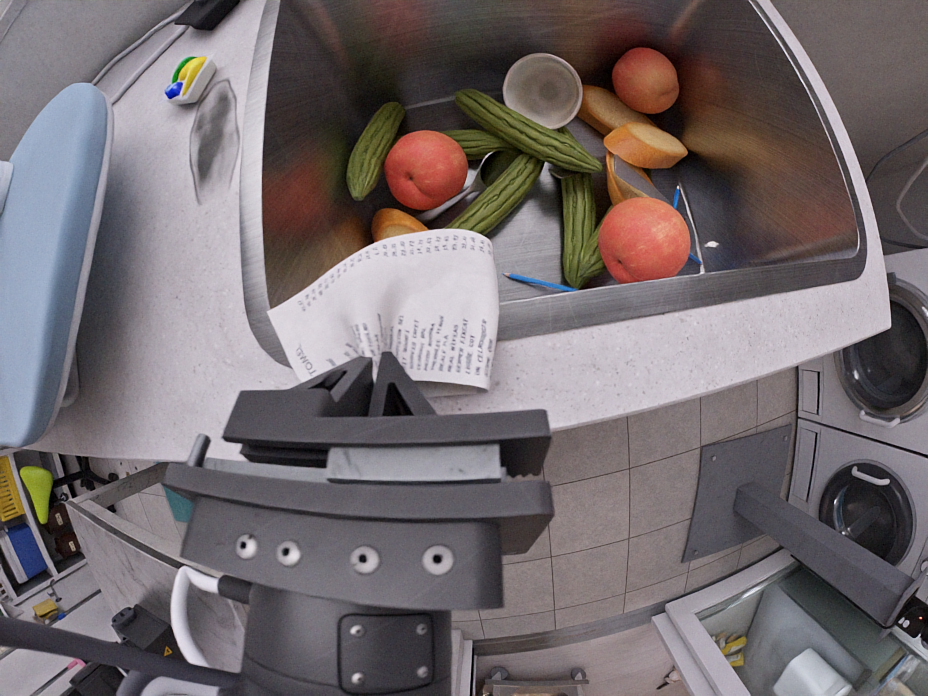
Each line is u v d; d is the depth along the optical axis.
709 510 0.936
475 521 0.060
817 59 0.213
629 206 0.228
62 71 0.113
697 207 0.317
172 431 0.157
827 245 0.147
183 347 0.153
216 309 0.150
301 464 0.084
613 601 0.990
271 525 0.061
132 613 0.237
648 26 0.215
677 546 0.963
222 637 0.247
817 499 0.722
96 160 0.089
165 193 0.151
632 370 0.136
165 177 0.151
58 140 0.079
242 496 0.062
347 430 0.073
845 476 0.576
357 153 0.276
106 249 0.158
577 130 0.340
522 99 0.330
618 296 0.133
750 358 0.130
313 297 0.146
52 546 0.963
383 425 0.074
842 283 0.120
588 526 0.986
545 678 1.029
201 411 0.154
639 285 0.132
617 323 0.135
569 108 0.319
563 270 0.350
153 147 0.152
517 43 0.260
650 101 0.269
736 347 0.131
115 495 0.380
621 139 0.256
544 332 0.137
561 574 1.001
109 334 0.160
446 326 0.130
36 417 0.093
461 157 0.286
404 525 0.061
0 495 0.599
